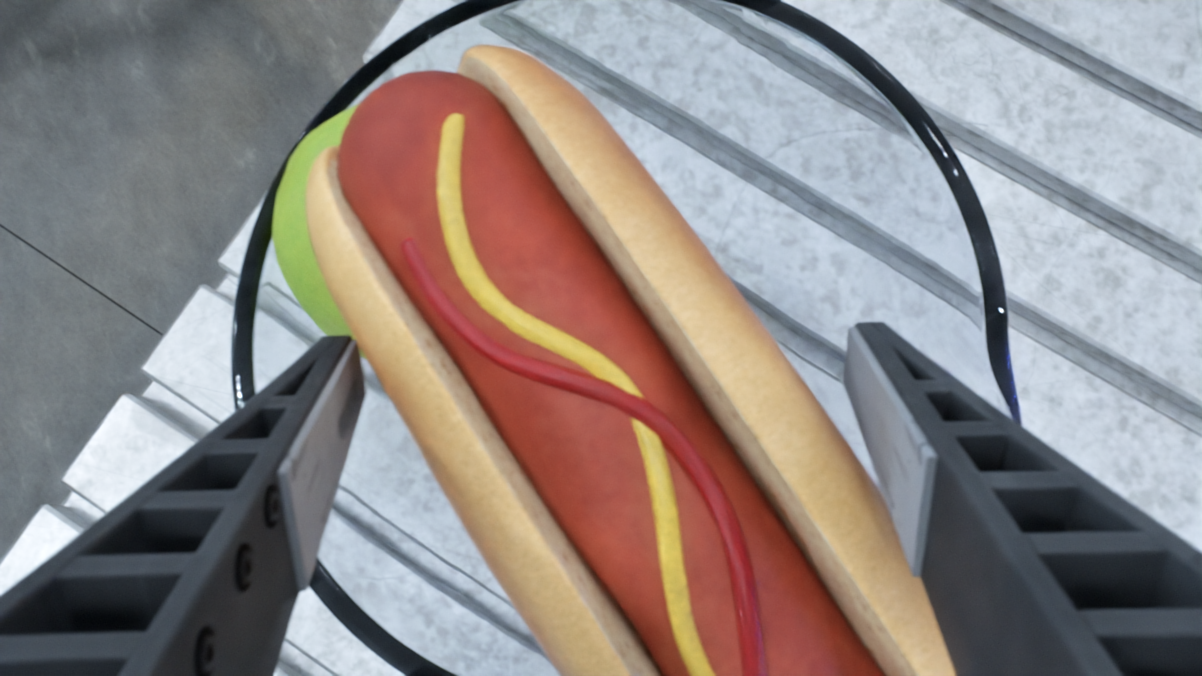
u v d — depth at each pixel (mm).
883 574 130
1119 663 86
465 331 131
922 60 386
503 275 129
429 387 131
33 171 1305
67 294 1273
